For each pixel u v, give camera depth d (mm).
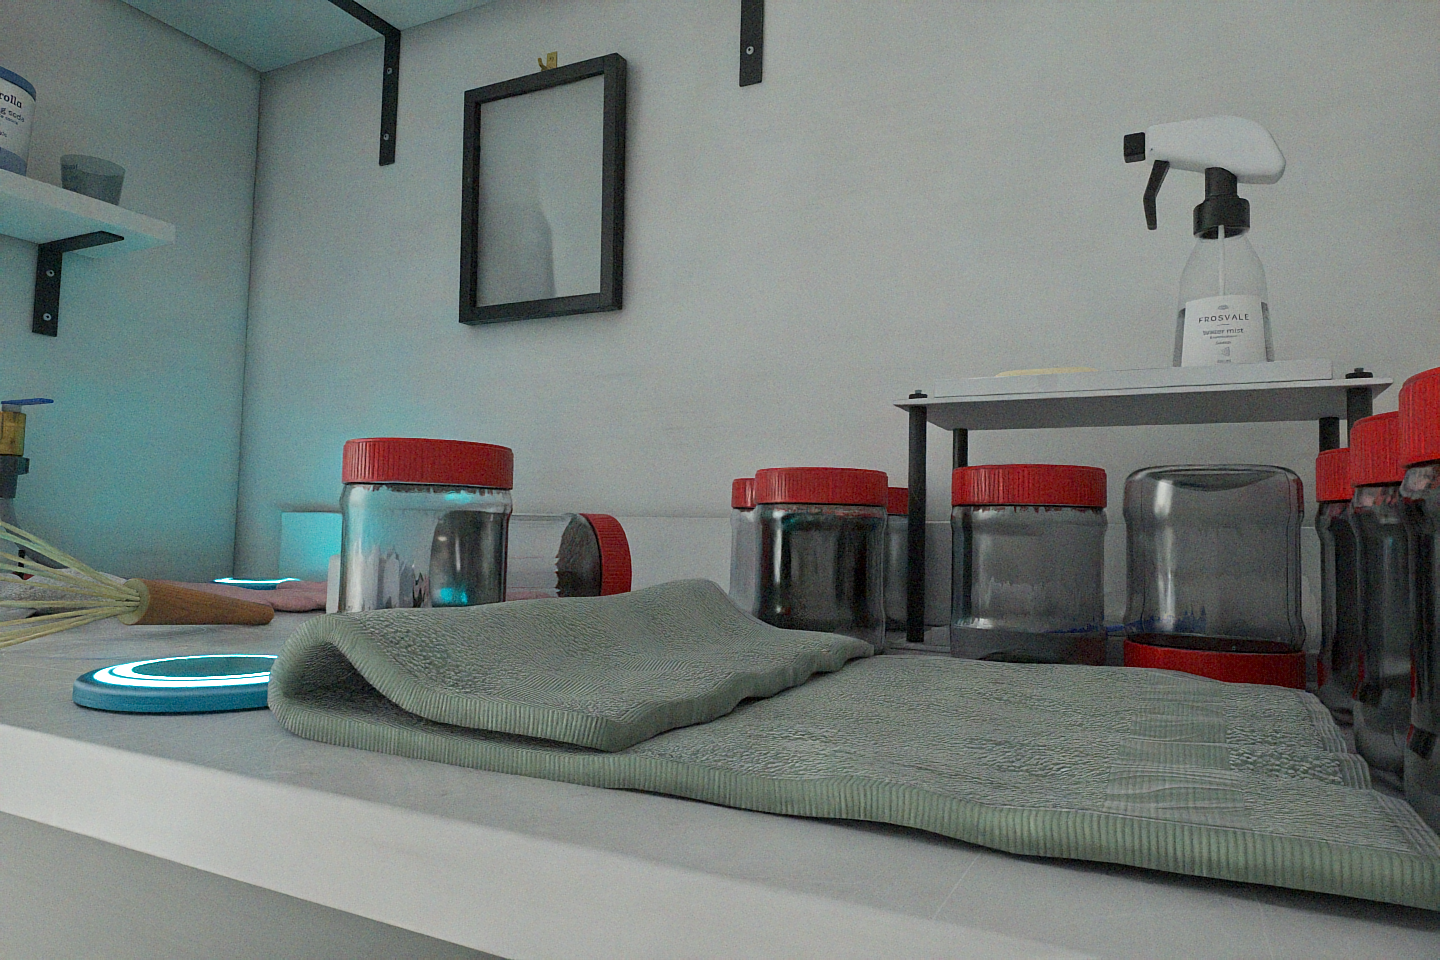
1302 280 707
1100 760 280
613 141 979
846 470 558
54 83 1053
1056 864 211
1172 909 186
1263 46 729
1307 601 592
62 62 1061
